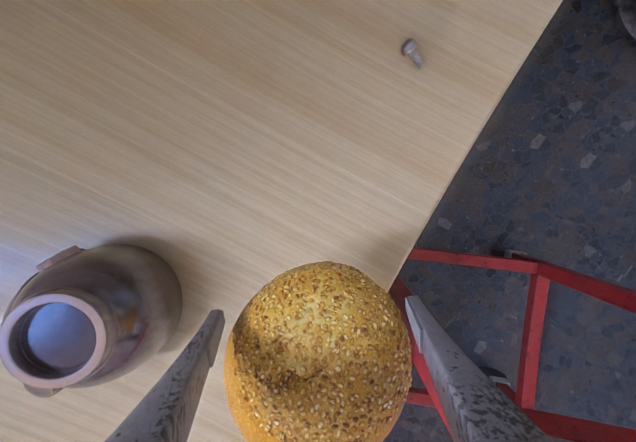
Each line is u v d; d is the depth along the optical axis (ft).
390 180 0.715
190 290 0.741
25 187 0.727
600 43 3.390
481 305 3.608
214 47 0.698
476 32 0.690
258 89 0.704
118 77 0.706
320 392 0.444
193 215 0.727
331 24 0.692
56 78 0.708
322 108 0.705
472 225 3.540
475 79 0.697
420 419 3.717
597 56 3.399
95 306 0.575
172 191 0.723
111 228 0.731
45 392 0.660
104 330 0.575
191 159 0.717
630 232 3.528
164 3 0.694
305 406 0.444
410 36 0.692
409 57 0.695
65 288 0.587
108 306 0.592
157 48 0.700
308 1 0.689
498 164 3.487
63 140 0.718
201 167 0.718
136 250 0.700
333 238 0.727
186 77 0.704
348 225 0.724
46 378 0.583
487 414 0.338
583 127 3.451
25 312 0.574
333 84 0.701
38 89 0.710
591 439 0.741
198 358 0.433
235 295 0.740
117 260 0.644
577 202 3.509
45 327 0.591
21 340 0.594
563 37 3.388
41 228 0.733
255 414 0.464
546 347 3.634
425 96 0.701
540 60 3.405
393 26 0.691
